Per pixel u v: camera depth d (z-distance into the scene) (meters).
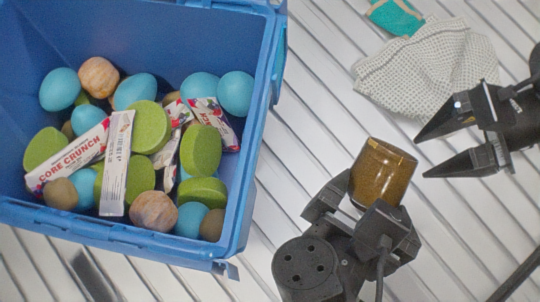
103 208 0.665
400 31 0.848
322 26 0.887
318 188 0.802
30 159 0.687
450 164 0.545
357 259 0.514
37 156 0.681
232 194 0.512
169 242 0.486
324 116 0.837
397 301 0.757
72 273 0.782
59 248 0.782
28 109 0.694
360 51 0.880
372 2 0.887
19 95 0.670
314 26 0.887
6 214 0.500
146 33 0.660
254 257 0.773
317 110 0.840
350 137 0.825
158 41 0.676
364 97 0.845
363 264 0.518
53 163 0.660
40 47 0.705
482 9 0.892
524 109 0.496
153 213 0.662
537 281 0.745
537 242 0.764
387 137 0.823
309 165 0.813
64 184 0.652
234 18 0.589
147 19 0.624
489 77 0.811
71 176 0.696
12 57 0.641
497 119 0.440
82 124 0.726
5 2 0.600
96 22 0.651
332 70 0.861
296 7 0.900
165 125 0.696
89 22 0.654
